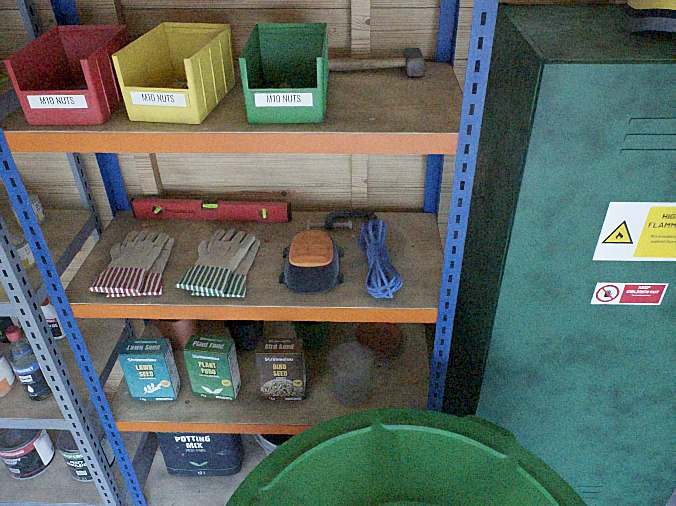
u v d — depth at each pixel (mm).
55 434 2034
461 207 1121
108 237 1531
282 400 1611
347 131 1045
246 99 1047
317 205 1677
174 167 1619
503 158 1219
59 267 1454
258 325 1722
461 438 1108
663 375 1382
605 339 1319
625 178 1075
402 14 1357
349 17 1365
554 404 1458
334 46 1406
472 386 1529
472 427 1132
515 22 1161
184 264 1429
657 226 1134
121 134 1057
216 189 1657
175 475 1889
